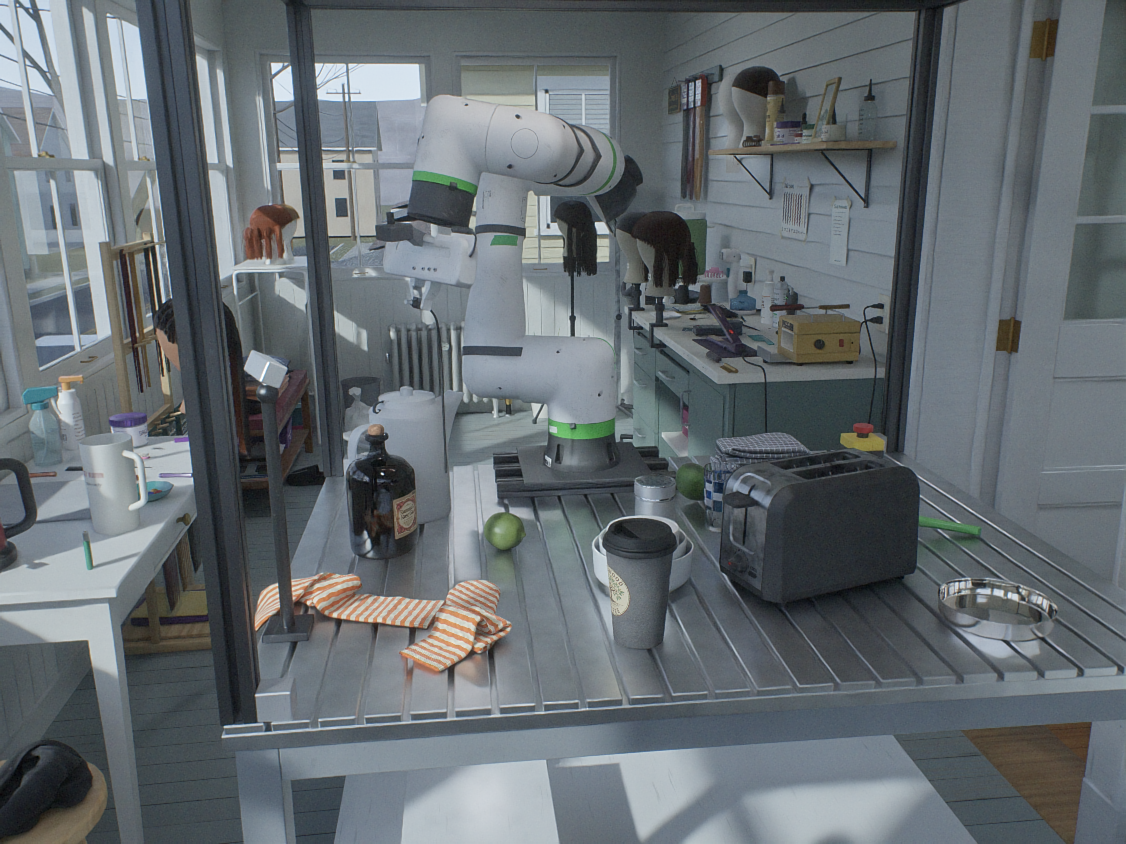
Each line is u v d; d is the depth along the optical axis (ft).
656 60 18.787
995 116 8.467
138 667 9.898
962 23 8.230
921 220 6.490
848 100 10.467
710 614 4.492
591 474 6.096
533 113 4.772
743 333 11.615
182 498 7.566
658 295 11.927
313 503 14.671
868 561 4.617
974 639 4.192
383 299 19.292
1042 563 4.979
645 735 3.845
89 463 6.689
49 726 8.884
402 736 3.689
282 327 19.192
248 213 18.581
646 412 13.494
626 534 4.151
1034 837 7.294
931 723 3.979
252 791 3.713
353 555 5.195
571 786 6.652
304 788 7.928
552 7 5.893
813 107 11.436
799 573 4.454
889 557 4.668
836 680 3.886
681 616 4.423
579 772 6.804
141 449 8.914
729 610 4.479
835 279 11.006
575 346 6.069
